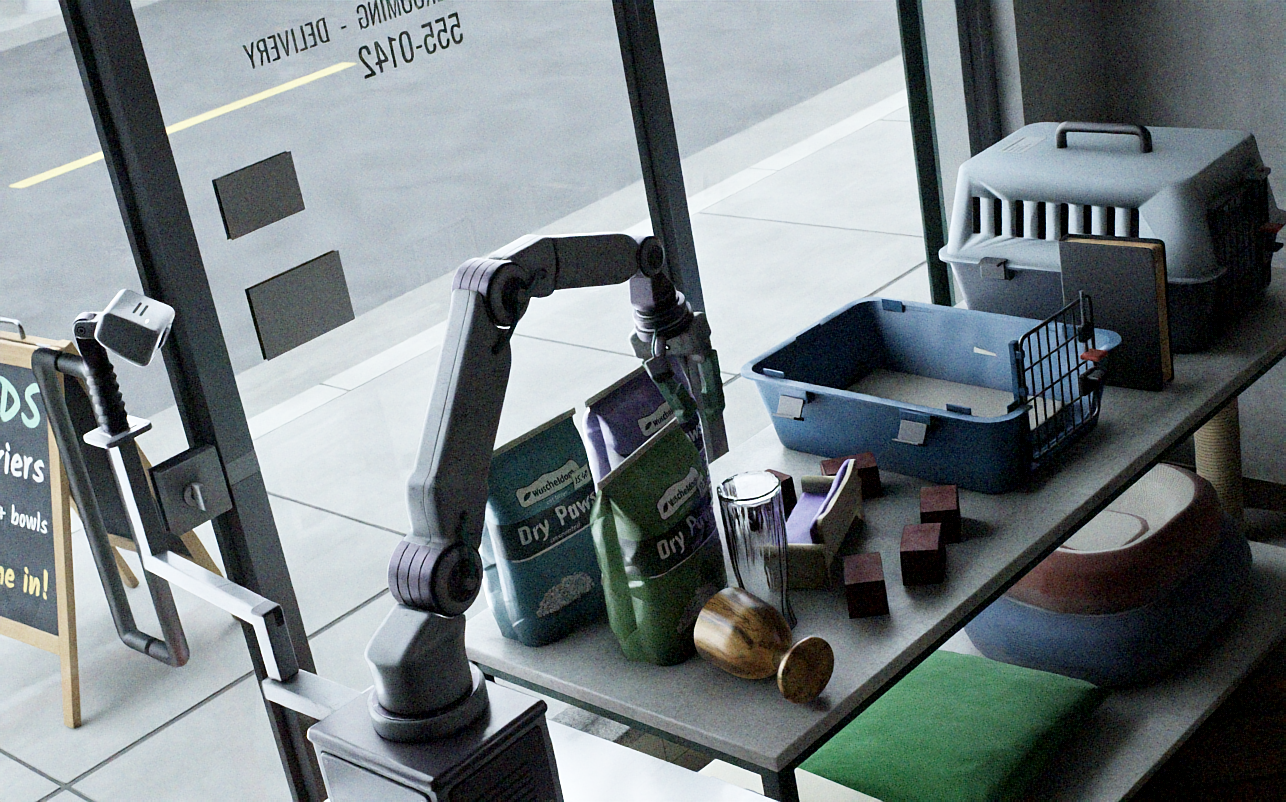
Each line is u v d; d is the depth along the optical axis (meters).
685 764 3.102
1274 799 2.998
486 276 1.910
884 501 2.661
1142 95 3.663
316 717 2.017
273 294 2.429
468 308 1.911
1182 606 3.065
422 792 1.852
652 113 2.865
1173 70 3.596
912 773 2.832
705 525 2.357
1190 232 2.840
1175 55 3.580
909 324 2.975
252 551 2.442
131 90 2.212
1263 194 2.946
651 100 2.855
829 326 2.969
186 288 2.309
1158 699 3.030
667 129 2.888
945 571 2.449
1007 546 2.480
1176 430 2.716
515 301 1.920
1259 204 2.945
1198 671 3.082
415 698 1.887
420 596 1.896
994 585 2.418
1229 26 3.481
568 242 2.005
